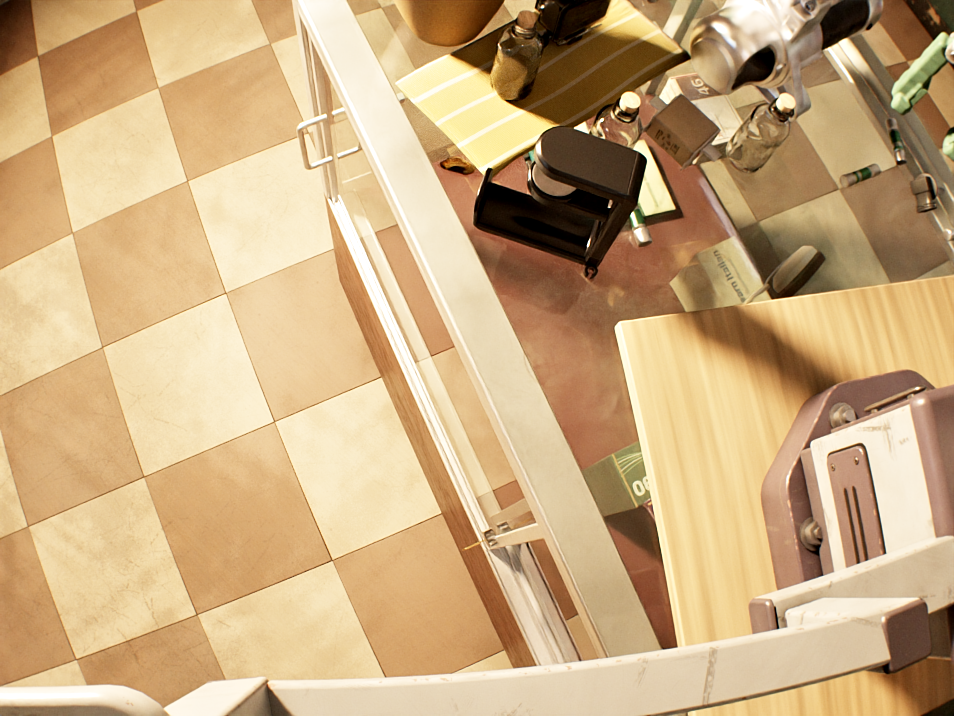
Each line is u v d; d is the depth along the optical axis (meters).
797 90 0.644
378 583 1.458
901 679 0.534
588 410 1.089
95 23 1.756
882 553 0.419
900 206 1.780
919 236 1.761
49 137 1.660
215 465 1.493
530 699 0.237
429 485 1.425
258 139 1.686
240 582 1.438
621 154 0.511
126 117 1.684
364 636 1.430
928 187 0.647
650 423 0.577
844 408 0.534
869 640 0.247
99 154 1.654
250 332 1.568
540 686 0.239
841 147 1.809
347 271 1.284
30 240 1.587
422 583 1.464
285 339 1.570
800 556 0.512
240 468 1.496
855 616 0.251
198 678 1.381
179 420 1.511
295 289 1.599
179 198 1.636
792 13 0.585
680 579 0.548
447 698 0.236
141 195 1.632
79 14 1.763
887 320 0.617
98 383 1.517
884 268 1.724
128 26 1.757
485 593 1.255
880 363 0.606
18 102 1.681
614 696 0.238
